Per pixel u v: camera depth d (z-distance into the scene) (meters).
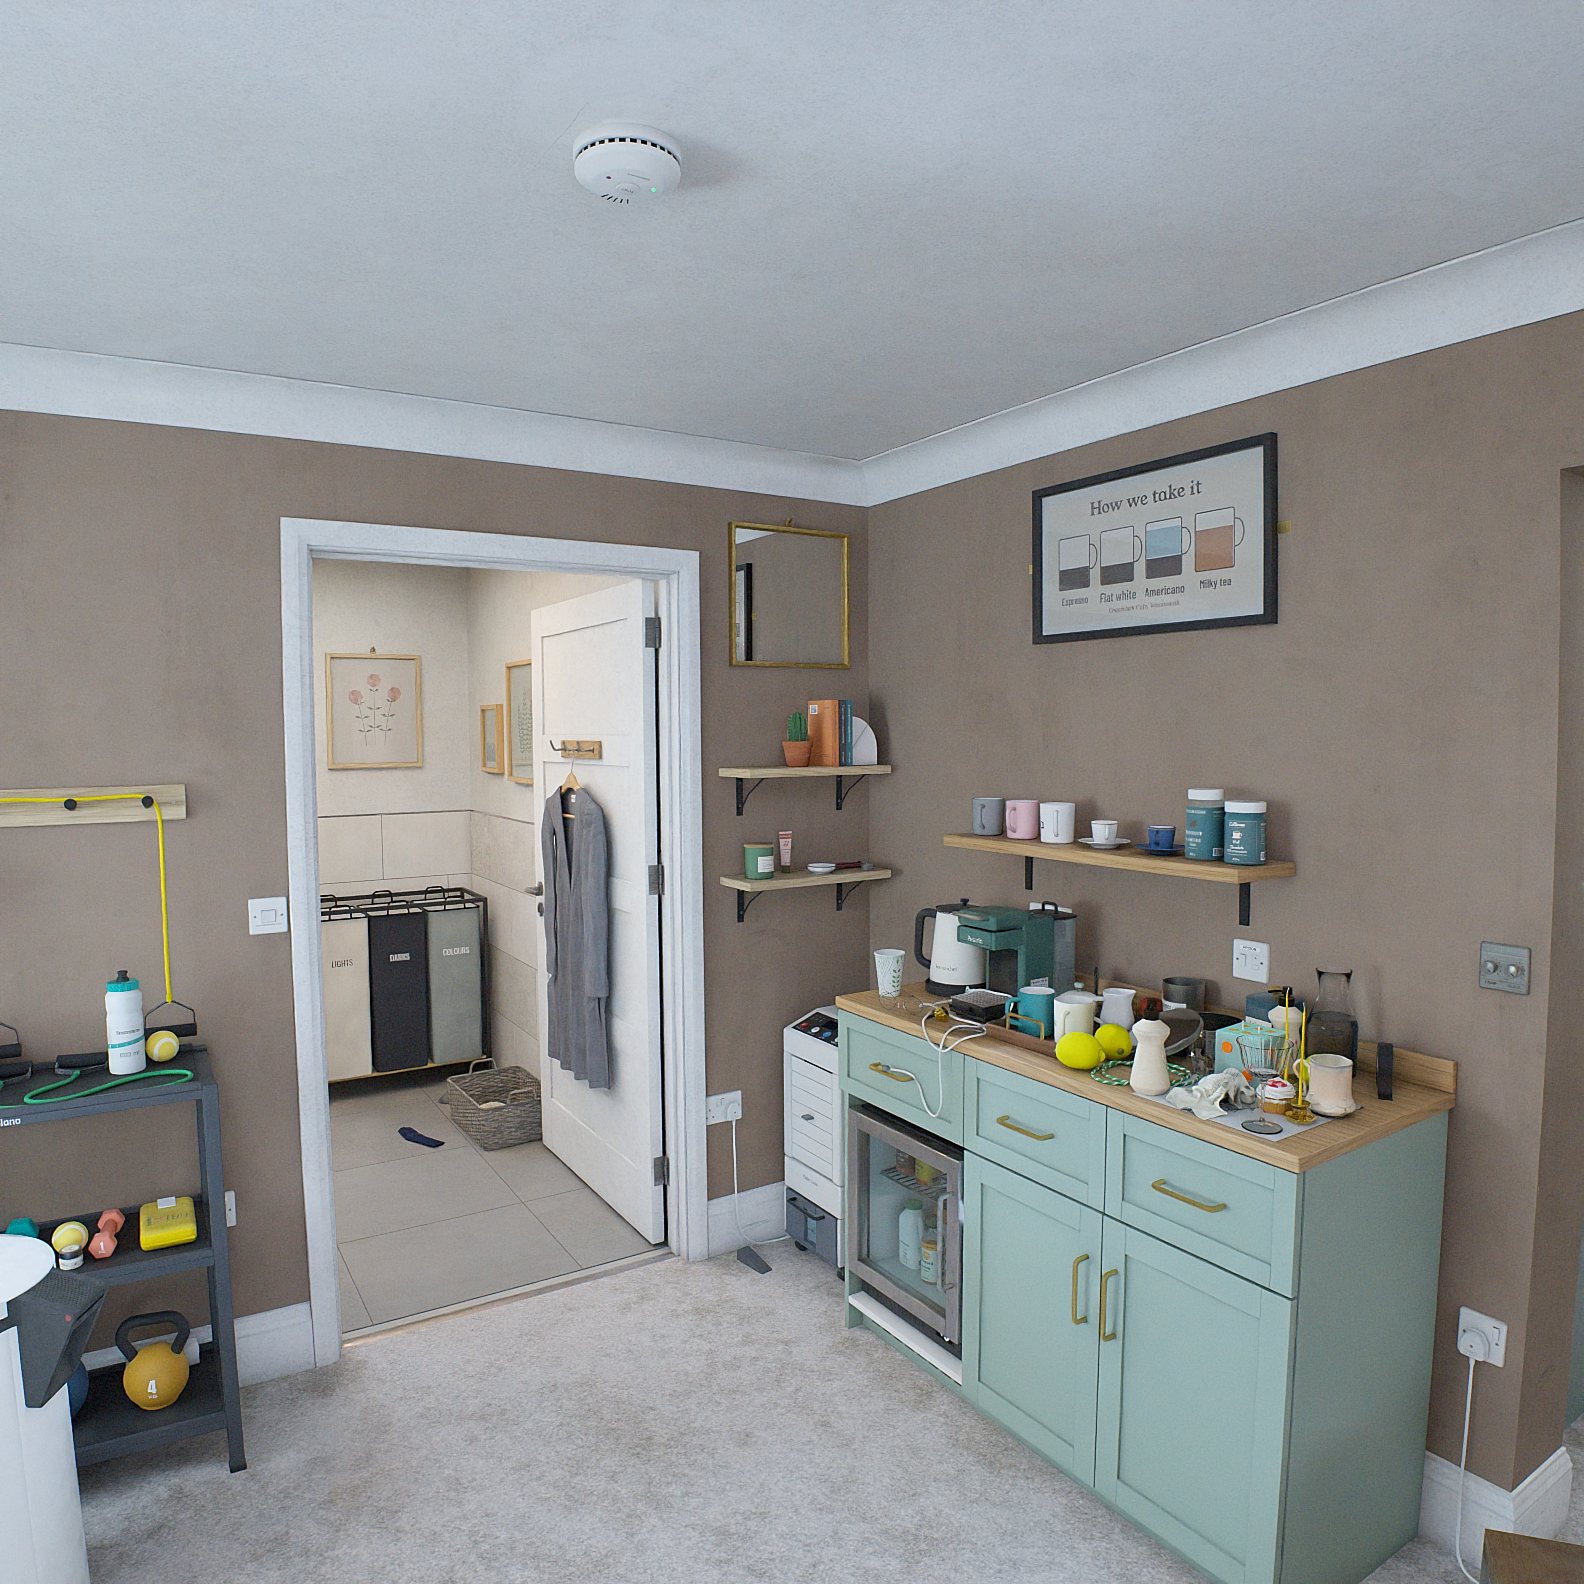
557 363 2.383
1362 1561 1.889
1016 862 2.943
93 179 1.502
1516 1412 1.871
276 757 2.551
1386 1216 1.853
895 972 2.759
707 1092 3.220
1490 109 1.346
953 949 2.760
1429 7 1.148
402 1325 2.823
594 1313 2.905
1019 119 1.411
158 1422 2.185
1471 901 1.938
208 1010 2.489
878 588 3.420
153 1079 2.219
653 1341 2.768
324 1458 2.279
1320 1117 1.858
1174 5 1.166
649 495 3.045
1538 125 1.377
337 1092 4.704
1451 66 1.257
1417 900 2.023
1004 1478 2.226
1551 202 1.590
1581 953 1.898
